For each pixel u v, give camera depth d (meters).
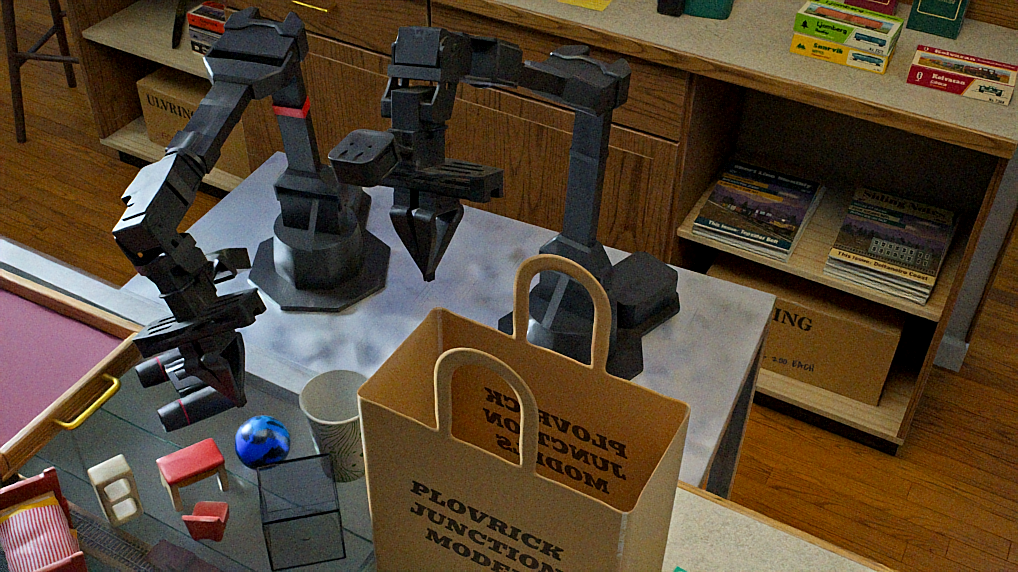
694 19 2.168
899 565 2.265
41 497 1.080
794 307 2.403
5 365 1.303
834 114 2.463
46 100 3.592
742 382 1.497
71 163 3.317
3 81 3.679
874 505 2.384
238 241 1.696
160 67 3.335
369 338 1.535
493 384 1.080
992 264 2.509
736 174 2.478
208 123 1.206
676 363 1.510
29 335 1.343
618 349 1.516
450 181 0.996
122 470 1.103
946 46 2.104
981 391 2.659
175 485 1.137
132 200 1.126
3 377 1.287
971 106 1.933
